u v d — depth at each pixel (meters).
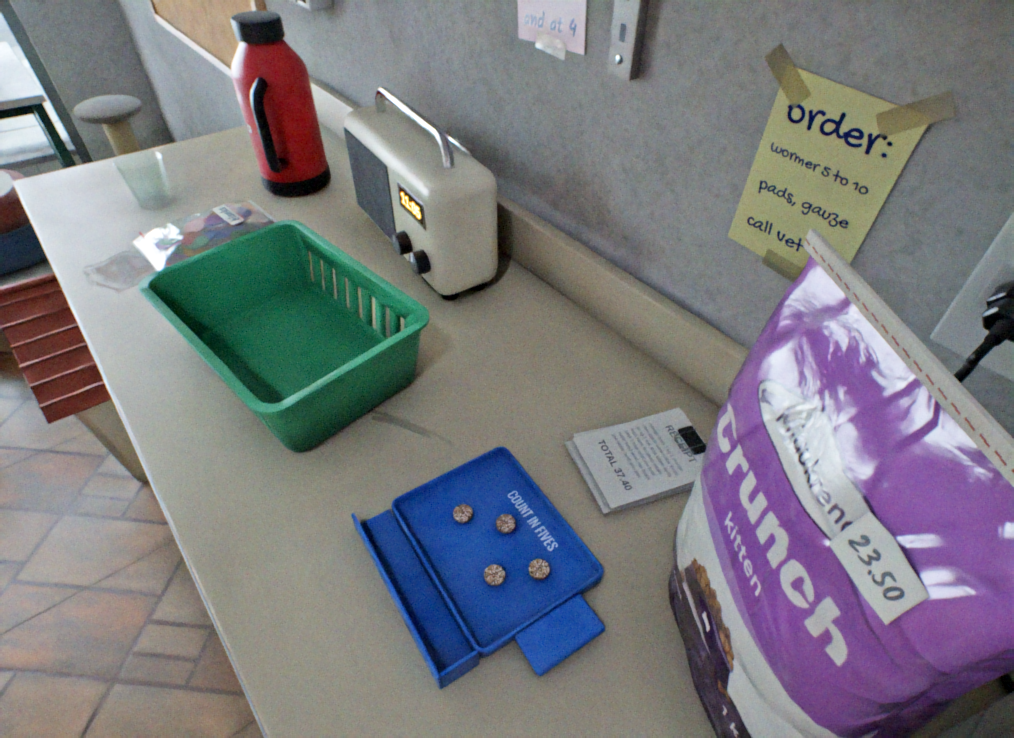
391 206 0.710
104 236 0.812
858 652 0.239
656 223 0.602
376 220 0.780
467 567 0.472
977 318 0.402
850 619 0.241
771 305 0.537
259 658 0.422
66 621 1.325
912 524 0.219
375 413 0.590
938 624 0.204
